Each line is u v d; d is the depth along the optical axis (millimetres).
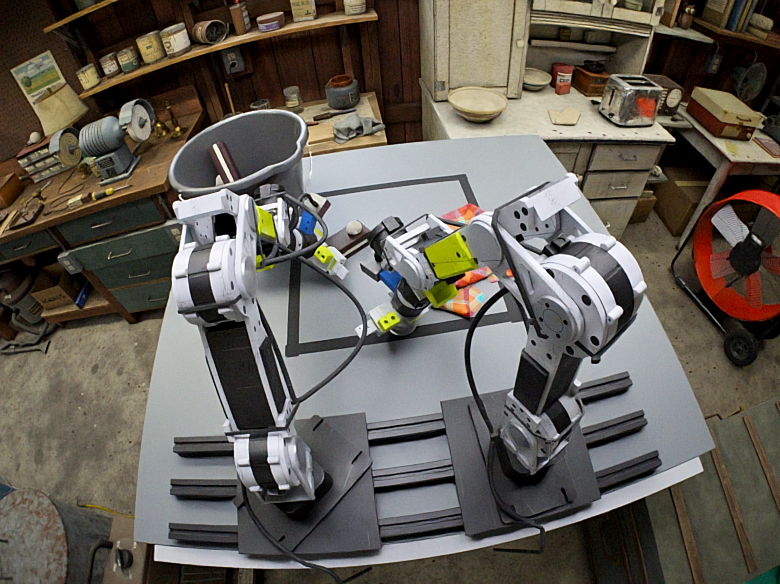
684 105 1718
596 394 609
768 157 1404
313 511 516
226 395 409
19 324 1755
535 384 355
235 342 393
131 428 1554
